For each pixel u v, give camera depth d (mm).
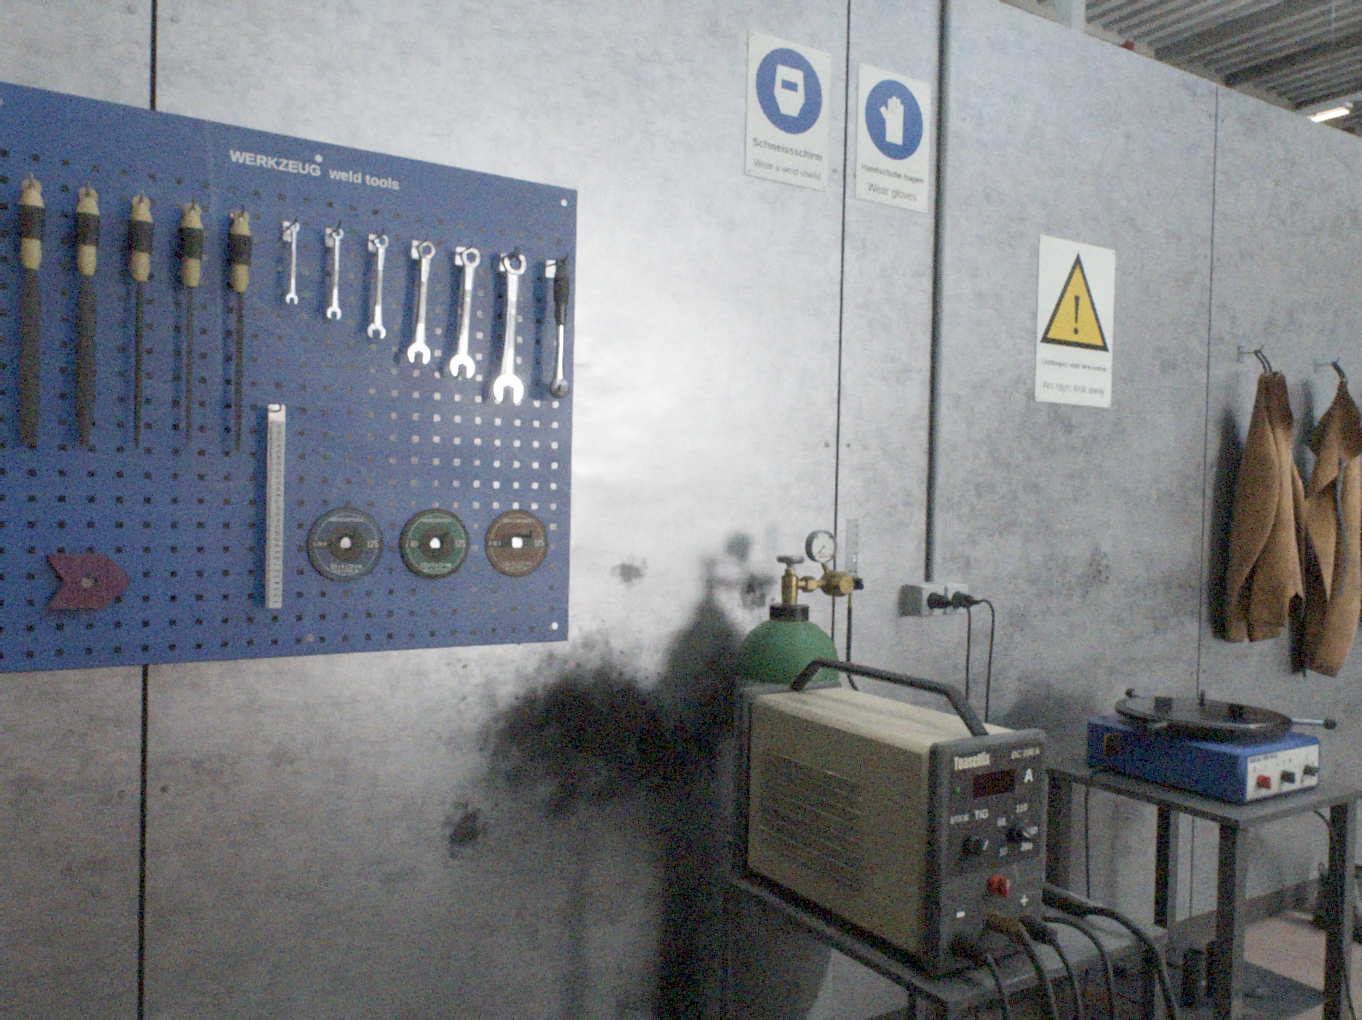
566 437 2034
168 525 1677
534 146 2000
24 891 1603
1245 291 3219
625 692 2132
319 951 1835
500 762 1999
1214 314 3140
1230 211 3167
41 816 1612
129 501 1648
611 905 2133
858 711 1739
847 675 2204
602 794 2115
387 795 1889
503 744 2000
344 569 1816
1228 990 2251
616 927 2140
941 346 2535
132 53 1647
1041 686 2788
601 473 2093
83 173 1603
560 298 1955
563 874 2075
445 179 1896
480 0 1937
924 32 2507
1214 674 3192
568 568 2044
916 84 2495
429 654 1922
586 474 2076
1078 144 2803
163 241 1662
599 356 2084
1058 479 2800
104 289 1622
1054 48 2744
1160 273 3000
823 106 2353
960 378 2601
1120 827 2977
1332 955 2498
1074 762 2685
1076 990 1485
